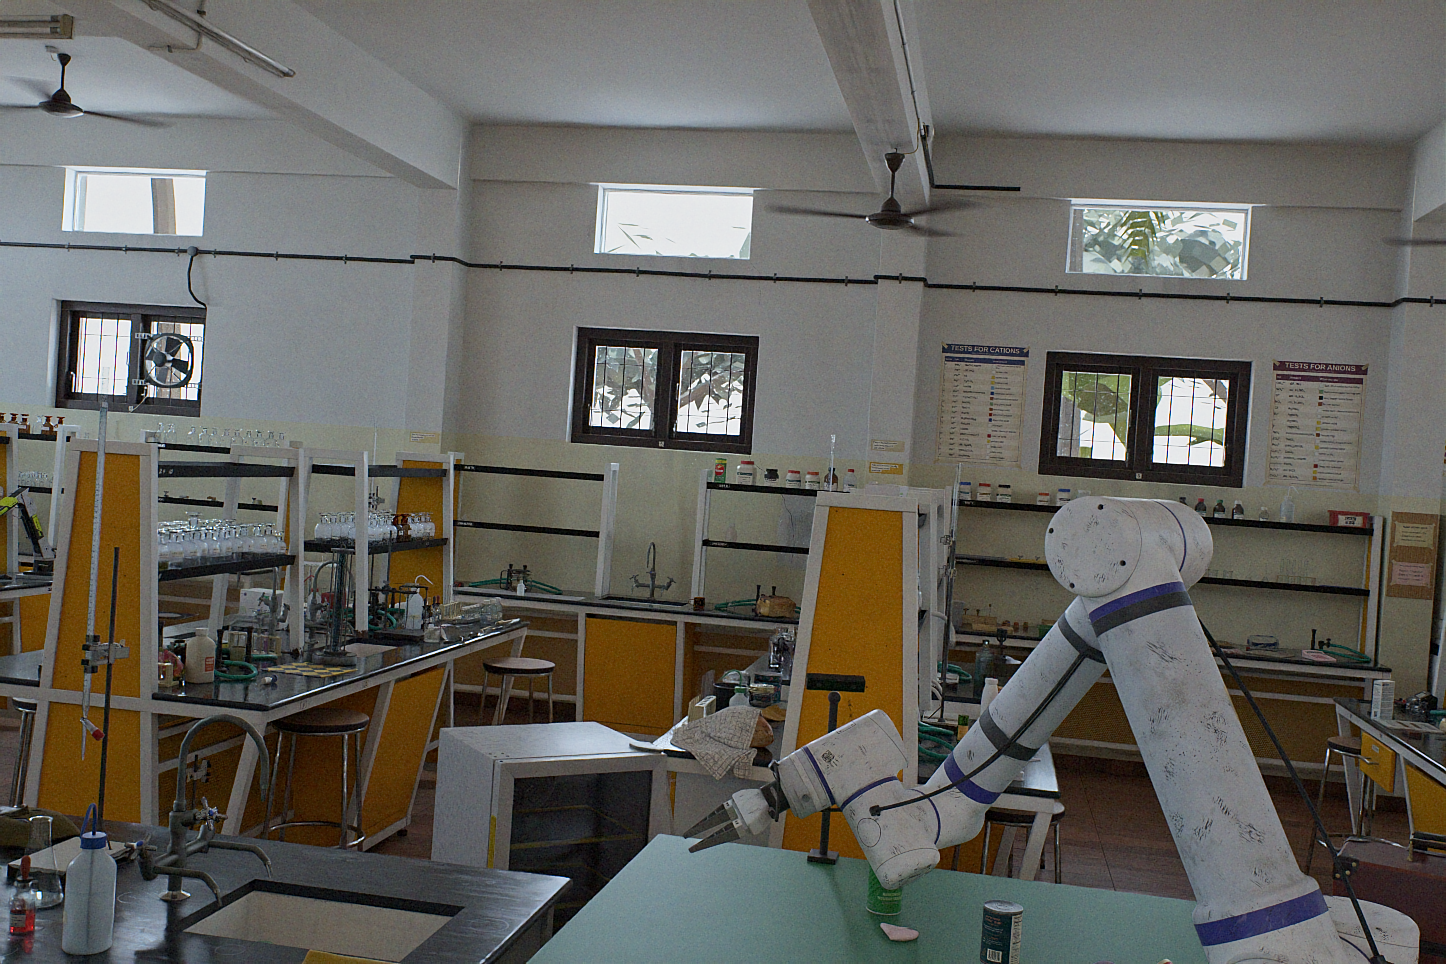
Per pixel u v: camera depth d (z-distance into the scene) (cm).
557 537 880.7
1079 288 821.7
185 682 464.9
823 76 719.3
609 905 262.5
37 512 947.8
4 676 453.9
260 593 635.2
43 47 767.2
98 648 267.7
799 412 852.3
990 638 775.9
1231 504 806.5
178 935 236.0
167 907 249.2
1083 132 797.9
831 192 848.3
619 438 883.4
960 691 558.7
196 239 925.6
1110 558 184.0
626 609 788.3
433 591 692.1
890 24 503.2
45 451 946.5
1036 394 826.4
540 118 854.3
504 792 359.6
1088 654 205.1
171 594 929.7
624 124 855.0
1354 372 794.0
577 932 246.7
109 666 275.0
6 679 452.8
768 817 215.3
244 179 919.1
